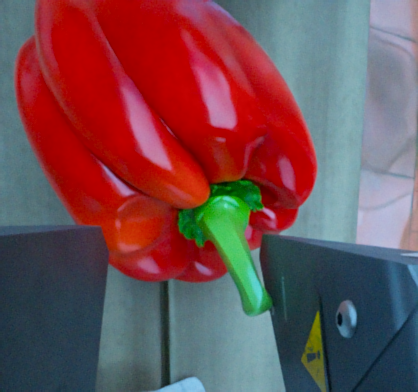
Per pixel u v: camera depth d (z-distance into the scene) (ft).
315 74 0.578
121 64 0.289
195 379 0.581
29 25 0.456
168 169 0.307
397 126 2.701
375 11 2.517
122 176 0.317
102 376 0.546
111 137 0.289
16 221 0.483
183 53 0.286
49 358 0.203
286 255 0.302
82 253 0.278
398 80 2.648
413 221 2.868
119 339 0.546
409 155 2.769
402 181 2.783
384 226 2.792
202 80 0.289
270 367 0.630
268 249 0.369
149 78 0.287
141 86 0.290
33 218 0.488
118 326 0.542
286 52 0.559
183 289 0.563
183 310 0.568
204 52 0.292
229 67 0.306
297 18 0.557
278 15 0.547
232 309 0.593
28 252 0.184
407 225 2.857
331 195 0.618
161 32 0.286
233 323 0.597
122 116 0.285
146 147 0.294
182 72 0.286
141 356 0.559
